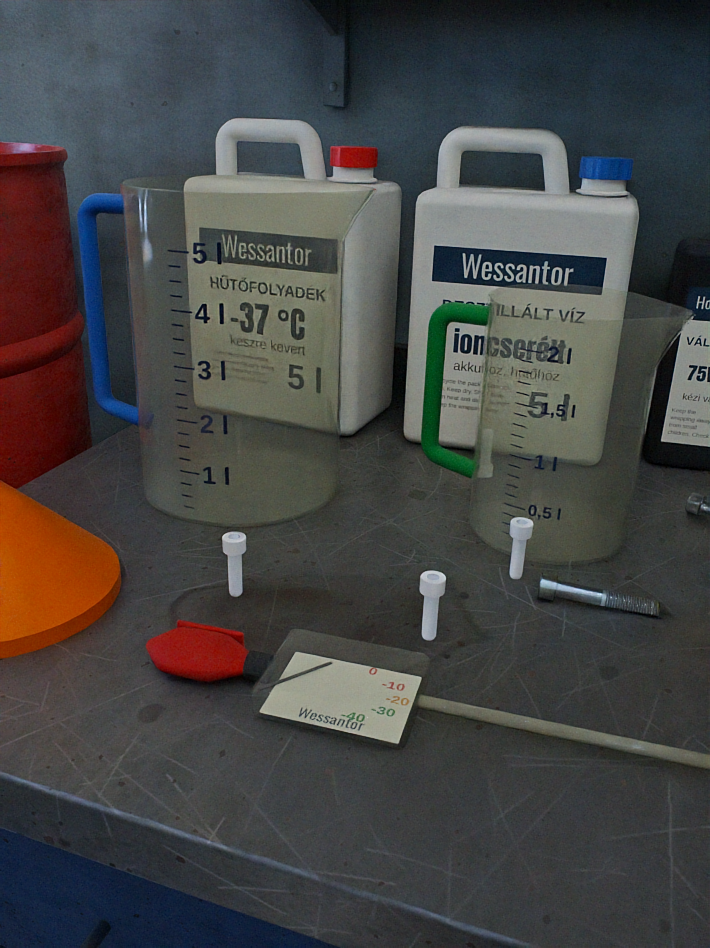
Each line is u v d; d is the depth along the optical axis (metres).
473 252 0.768
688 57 0.801
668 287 0.882
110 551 0.603
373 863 0.378
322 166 0.835
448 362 0.813
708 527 0.704
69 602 0.535
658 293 0.888
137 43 0.982
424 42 0.876
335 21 0.879
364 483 0.767
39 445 0.888
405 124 0.912
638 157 0.847
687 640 0.549
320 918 0.378
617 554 0.655
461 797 0.417
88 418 1.007
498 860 0.382
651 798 0.420
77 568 0.553
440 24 0.864
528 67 0.851
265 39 0.930
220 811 0.404
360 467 0.802
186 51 0.965
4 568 0.523
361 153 0.798
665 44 0.804
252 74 0.949
